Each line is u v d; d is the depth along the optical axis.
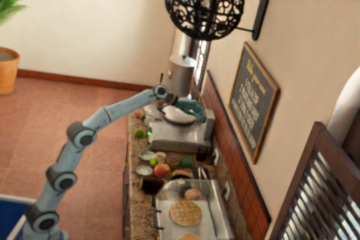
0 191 3.038
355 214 1.152
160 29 4.760
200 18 1.819
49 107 4.193
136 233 1.947
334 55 1.393
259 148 1.951
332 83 1.392
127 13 4.536
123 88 5.017
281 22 1.848
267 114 1.865
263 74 1.951
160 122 2.732
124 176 3.237
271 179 1.822
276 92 1.795
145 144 2.613
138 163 2.420
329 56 1.424
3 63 3.888
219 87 2.775
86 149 3.786
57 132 3.872
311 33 1.565
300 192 1.519
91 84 4.854
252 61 2.136
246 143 2.119
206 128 2.680
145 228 1.993
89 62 4.709
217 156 2.569
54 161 3.508
